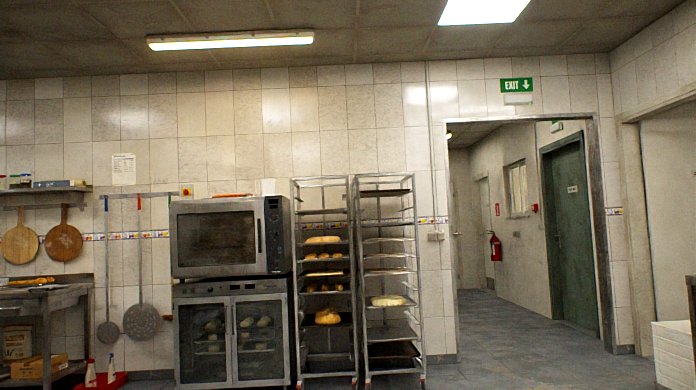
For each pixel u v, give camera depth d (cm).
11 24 347.0
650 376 382.3
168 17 348.4
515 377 396.6
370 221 453.6
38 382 373.9
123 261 448.4
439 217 454.6
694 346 266.8
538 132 641.7
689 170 445.1
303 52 428.3
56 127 456.6
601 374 393.2
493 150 833.3
